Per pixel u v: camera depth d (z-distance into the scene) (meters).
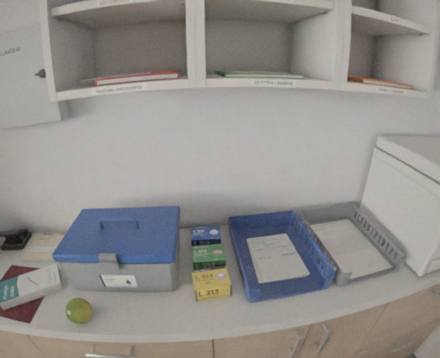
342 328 0.691
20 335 0.560
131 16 0.537
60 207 0.875
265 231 0.933
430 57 0.513
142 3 0.429
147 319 0.593
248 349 0.664
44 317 0.557
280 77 0.526
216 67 0.729
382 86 0.532
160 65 0.707
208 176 0.893
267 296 0.660
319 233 0.908
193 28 0.443
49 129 0.747
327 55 0.524
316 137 0.876
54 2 0.402
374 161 0.888
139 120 0.780
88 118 0.753
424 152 0.688
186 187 0.901
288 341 0.673
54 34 0.425
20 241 0.821
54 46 0.432
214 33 0.684
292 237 0.895
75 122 0.752
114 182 0.860
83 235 0.661
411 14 0.537
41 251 0.788
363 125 0.876
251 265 0.774
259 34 0.698
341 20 0.458
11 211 0.855
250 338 0.634
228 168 0.889
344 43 0.481
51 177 0.820
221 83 0.496
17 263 0.732
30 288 0.607
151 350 0.617
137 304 0.636
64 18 0.438
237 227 0.942
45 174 0.812
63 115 0.689
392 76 0.679
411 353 1.029
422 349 0.992
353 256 0.781
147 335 0.550
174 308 0.630
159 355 0.633
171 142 0.824
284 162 0.904
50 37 0.411
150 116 0.779
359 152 0.924
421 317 0.802
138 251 0.611
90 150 0.799
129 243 0.639
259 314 0.610
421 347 1.003
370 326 0.726
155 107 0.769
